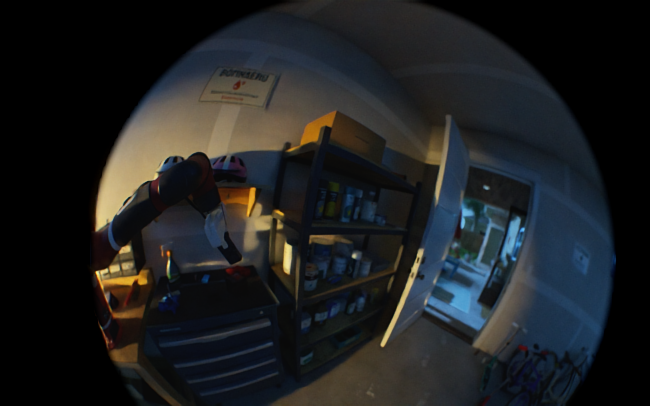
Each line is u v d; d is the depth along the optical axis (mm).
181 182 179
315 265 914
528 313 1188
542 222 1018
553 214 858
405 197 2000
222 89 341
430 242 1343
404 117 1398
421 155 1926
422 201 2240
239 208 787
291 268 969
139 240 306
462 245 12672
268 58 364
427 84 969
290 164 899
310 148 593
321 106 819
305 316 986
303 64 532
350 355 1494
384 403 1003
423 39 322
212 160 552
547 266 999
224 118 472
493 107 773
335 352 1369
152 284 415
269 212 937
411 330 2026
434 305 2767
